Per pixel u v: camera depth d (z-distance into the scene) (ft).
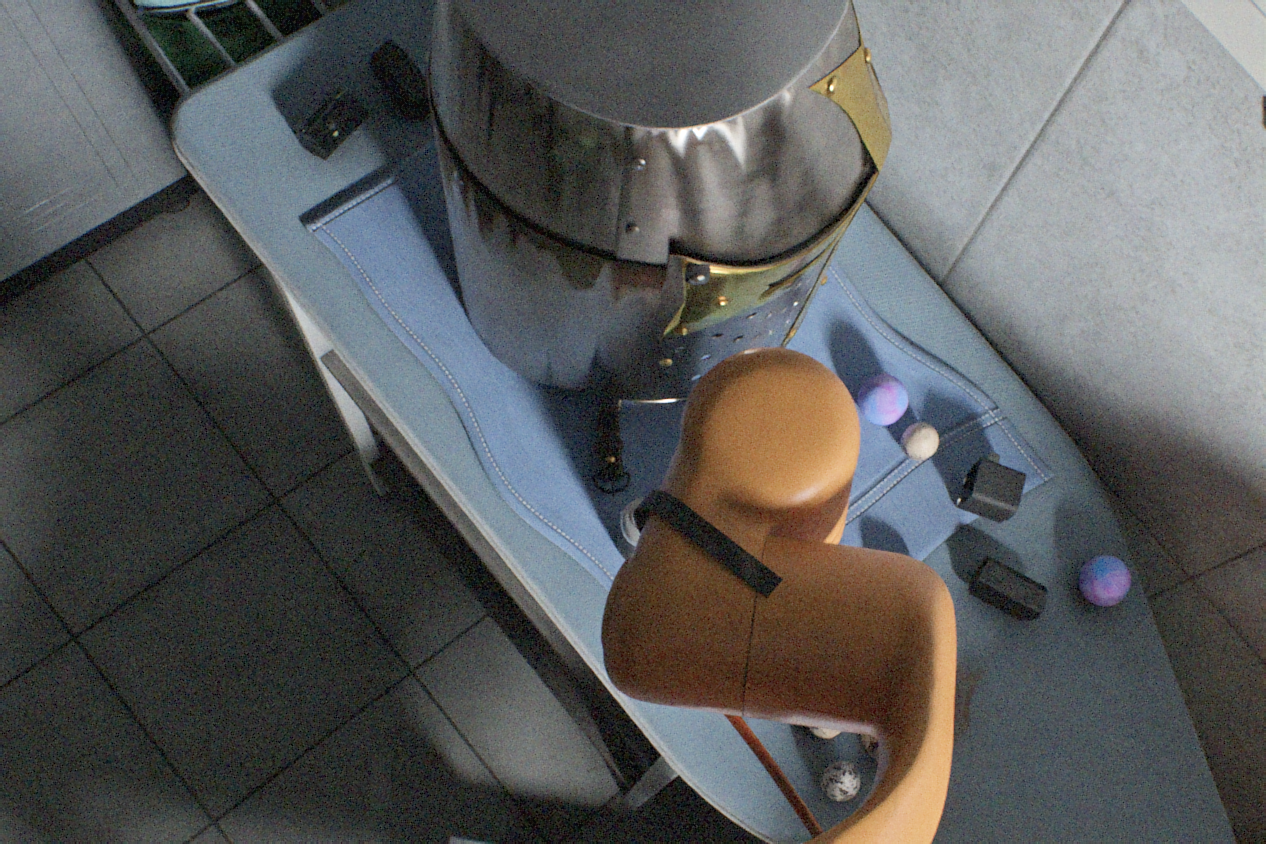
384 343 2.703
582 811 5.176
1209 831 2.727
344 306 2.710
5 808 4.811
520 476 2.664
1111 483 3.041
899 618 1.486
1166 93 2.138
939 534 2.794
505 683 5.262
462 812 5.094
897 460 2.830
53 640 5.003
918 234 3.029
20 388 5.246
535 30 1.763
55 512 5.136
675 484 1.562
